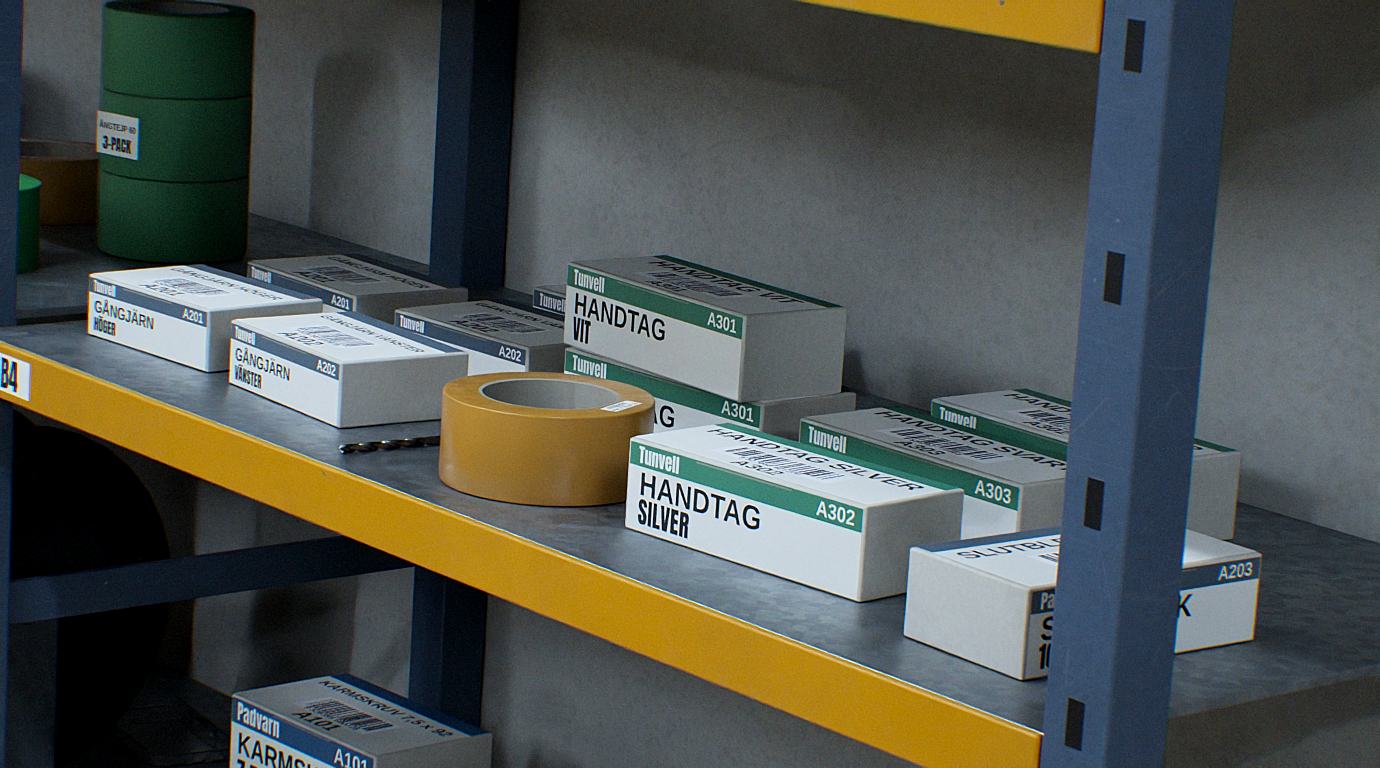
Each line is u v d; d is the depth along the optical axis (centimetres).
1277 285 206.3
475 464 197.9
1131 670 158.0
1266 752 209.9
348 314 226.2
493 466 197.3
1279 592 188.8
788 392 204.7
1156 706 159.6
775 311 203.3
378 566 262.5
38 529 261.8
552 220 258.0
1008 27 158.9
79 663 266.4
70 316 311.4
